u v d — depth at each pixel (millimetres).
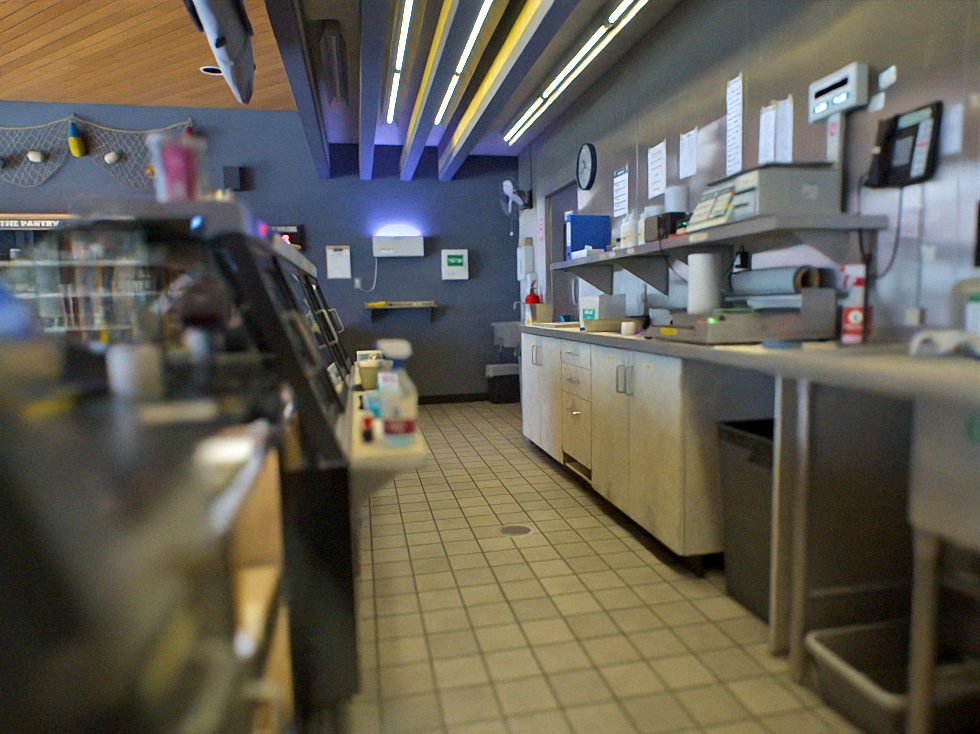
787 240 2577
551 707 1668
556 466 4101
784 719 1599
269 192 6213
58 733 250
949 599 1928
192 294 1120
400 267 6550
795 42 2477
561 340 3650
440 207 6571
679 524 2369
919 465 1292
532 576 2467
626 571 2491
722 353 2006
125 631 261
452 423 5661
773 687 1730
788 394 1797
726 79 2940
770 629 1887
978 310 1733
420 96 4235
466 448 4672
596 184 4569
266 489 1419
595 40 3556
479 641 2002
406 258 6553
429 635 2046
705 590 2313
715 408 2346
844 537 1888
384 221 6469
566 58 3931
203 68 4902
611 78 4221
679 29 3332
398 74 4231
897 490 1910
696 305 2523
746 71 2785
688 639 1984
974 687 1453
